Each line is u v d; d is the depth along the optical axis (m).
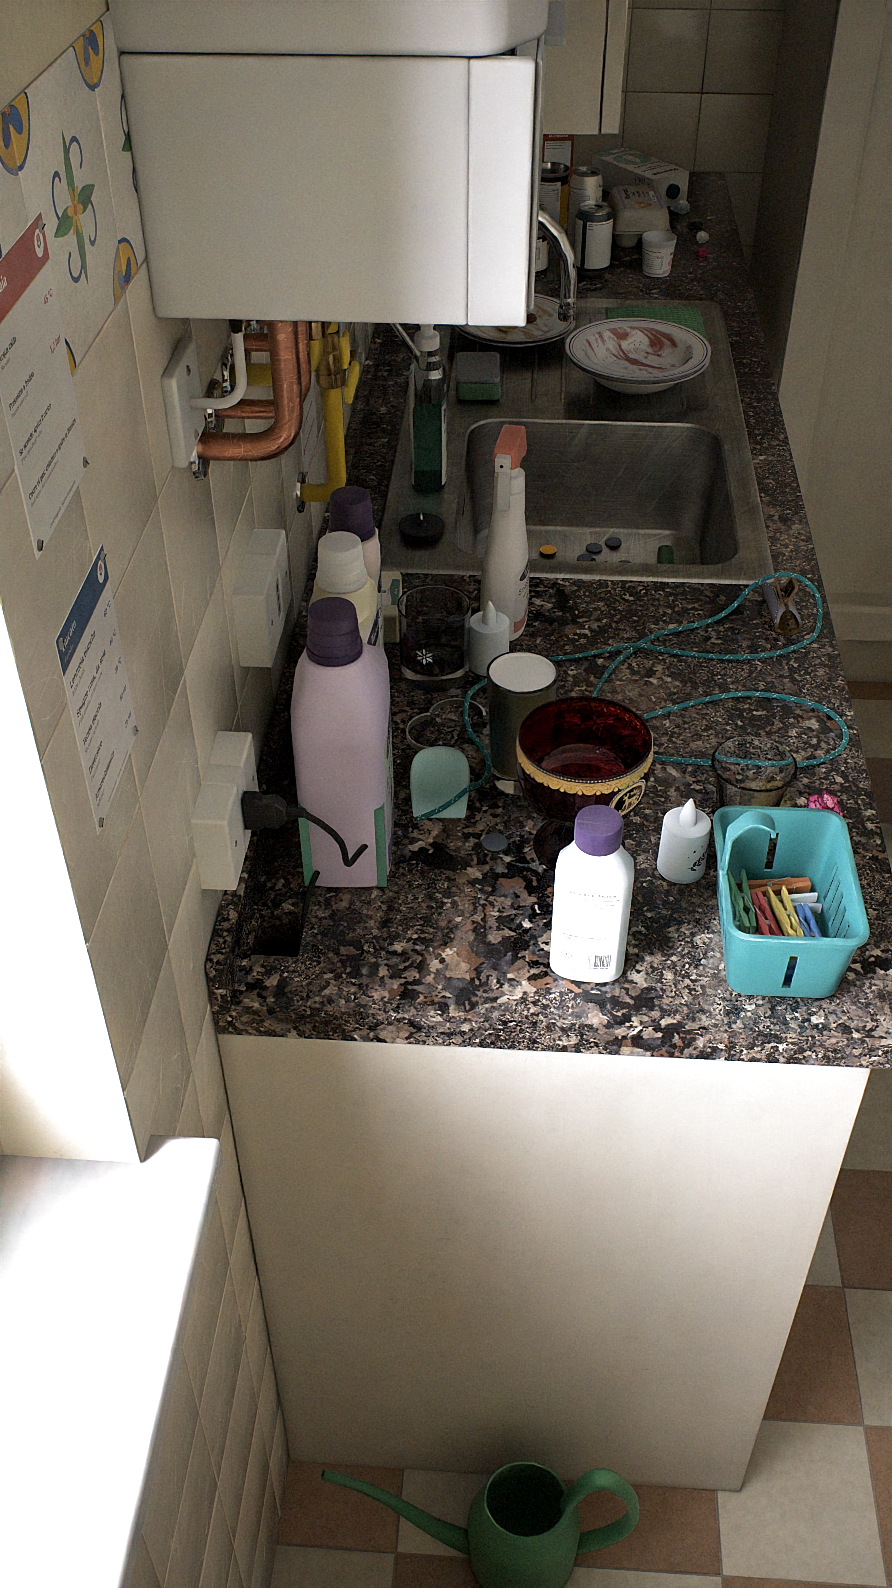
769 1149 1.321
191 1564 1.261
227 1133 1.341
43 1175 1.027
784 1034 1.213
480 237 0.915
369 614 1.356
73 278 0.799
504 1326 1.568
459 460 1.978
